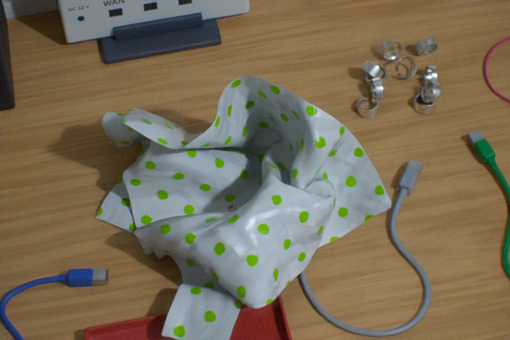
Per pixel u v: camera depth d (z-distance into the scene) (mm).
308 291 1123
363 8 1348
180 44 1317
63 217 1194
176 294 1099
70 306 1131
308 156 1116
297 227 1101
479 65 1289
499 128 1236
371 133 1240
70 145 1249
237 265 1075
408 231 1165
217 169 1173
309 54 1310
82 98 1287
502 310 1107
